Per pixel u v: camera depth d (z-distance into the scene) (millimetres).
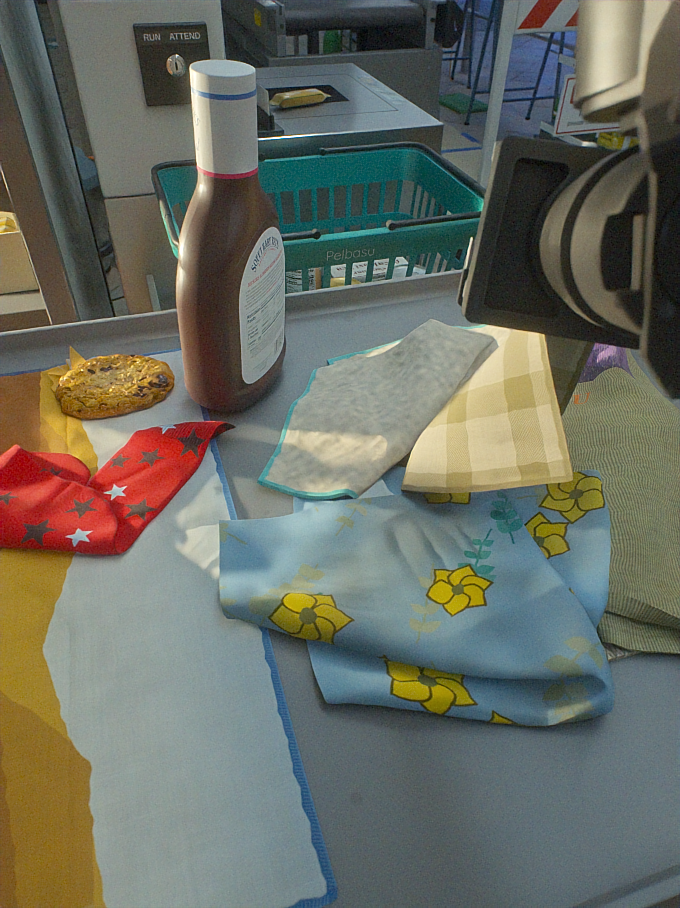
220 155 418
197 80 394
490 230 263
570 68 5472
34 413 526
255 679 354
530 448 385
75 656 362
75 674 354
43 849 292
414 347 530
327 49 5637
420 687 342
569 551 390
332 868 288
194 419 523
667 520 423
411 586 387
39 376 564
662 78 145
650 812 307
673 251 164
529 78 5194
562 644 336
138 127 984
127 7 890
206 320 459
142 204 1055
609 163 205
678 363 173
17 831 297
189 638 372
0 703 342
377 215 1127
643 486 426
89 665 359
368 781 316
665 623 370
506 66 2208
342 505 437
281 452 489
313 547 418
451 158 3698
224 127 407
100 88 938
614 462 445
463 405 419
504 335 576
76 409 516
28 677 353
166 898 279
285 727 334
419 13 2209
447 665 349
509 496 439
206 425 489
